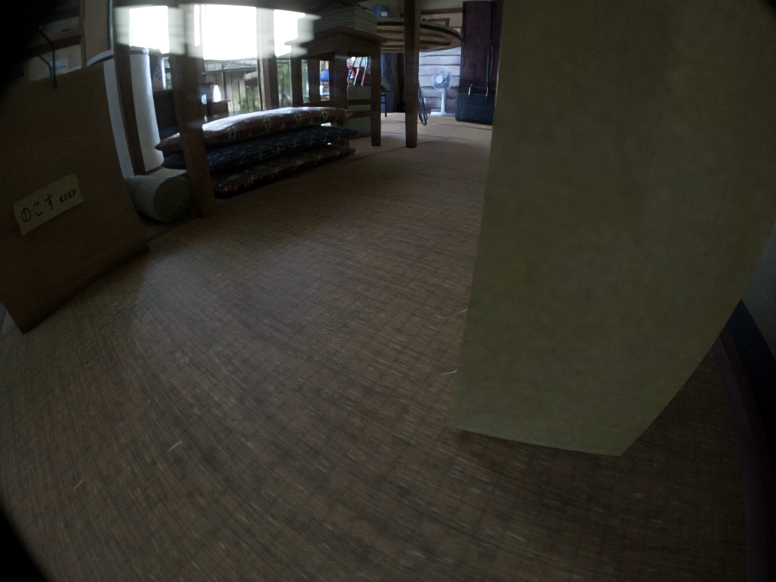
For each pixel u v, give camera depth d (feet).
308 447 0.540
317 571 0.350
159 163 3.770
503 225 0.333
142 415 0.529
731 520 0.319
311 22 2.337
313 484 0.478
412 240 1.288
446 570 0.364
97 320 0.783
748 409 0.535
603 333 0.383
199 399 0.598
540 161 0.285
